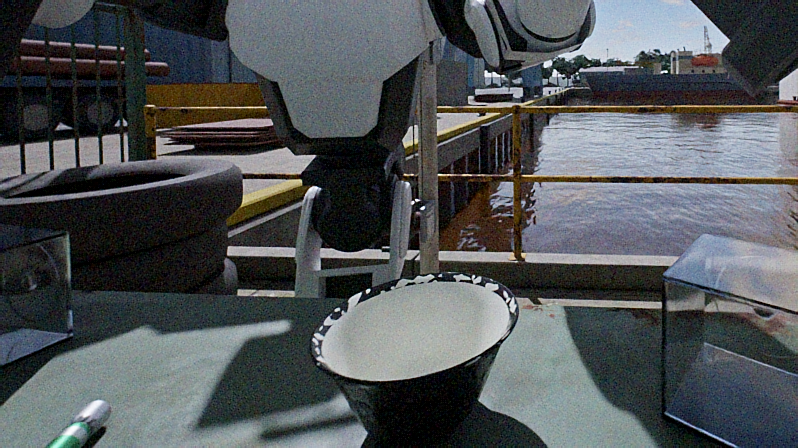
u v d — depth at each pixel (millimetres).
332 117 633
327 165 695
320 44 594
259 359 270
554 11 378
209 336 296
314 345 195
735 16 193
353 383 170
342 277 720
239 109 2598
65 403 234
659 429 213
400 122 689
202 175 1929
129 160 2671
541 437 209
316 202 732
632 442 206
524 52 420
